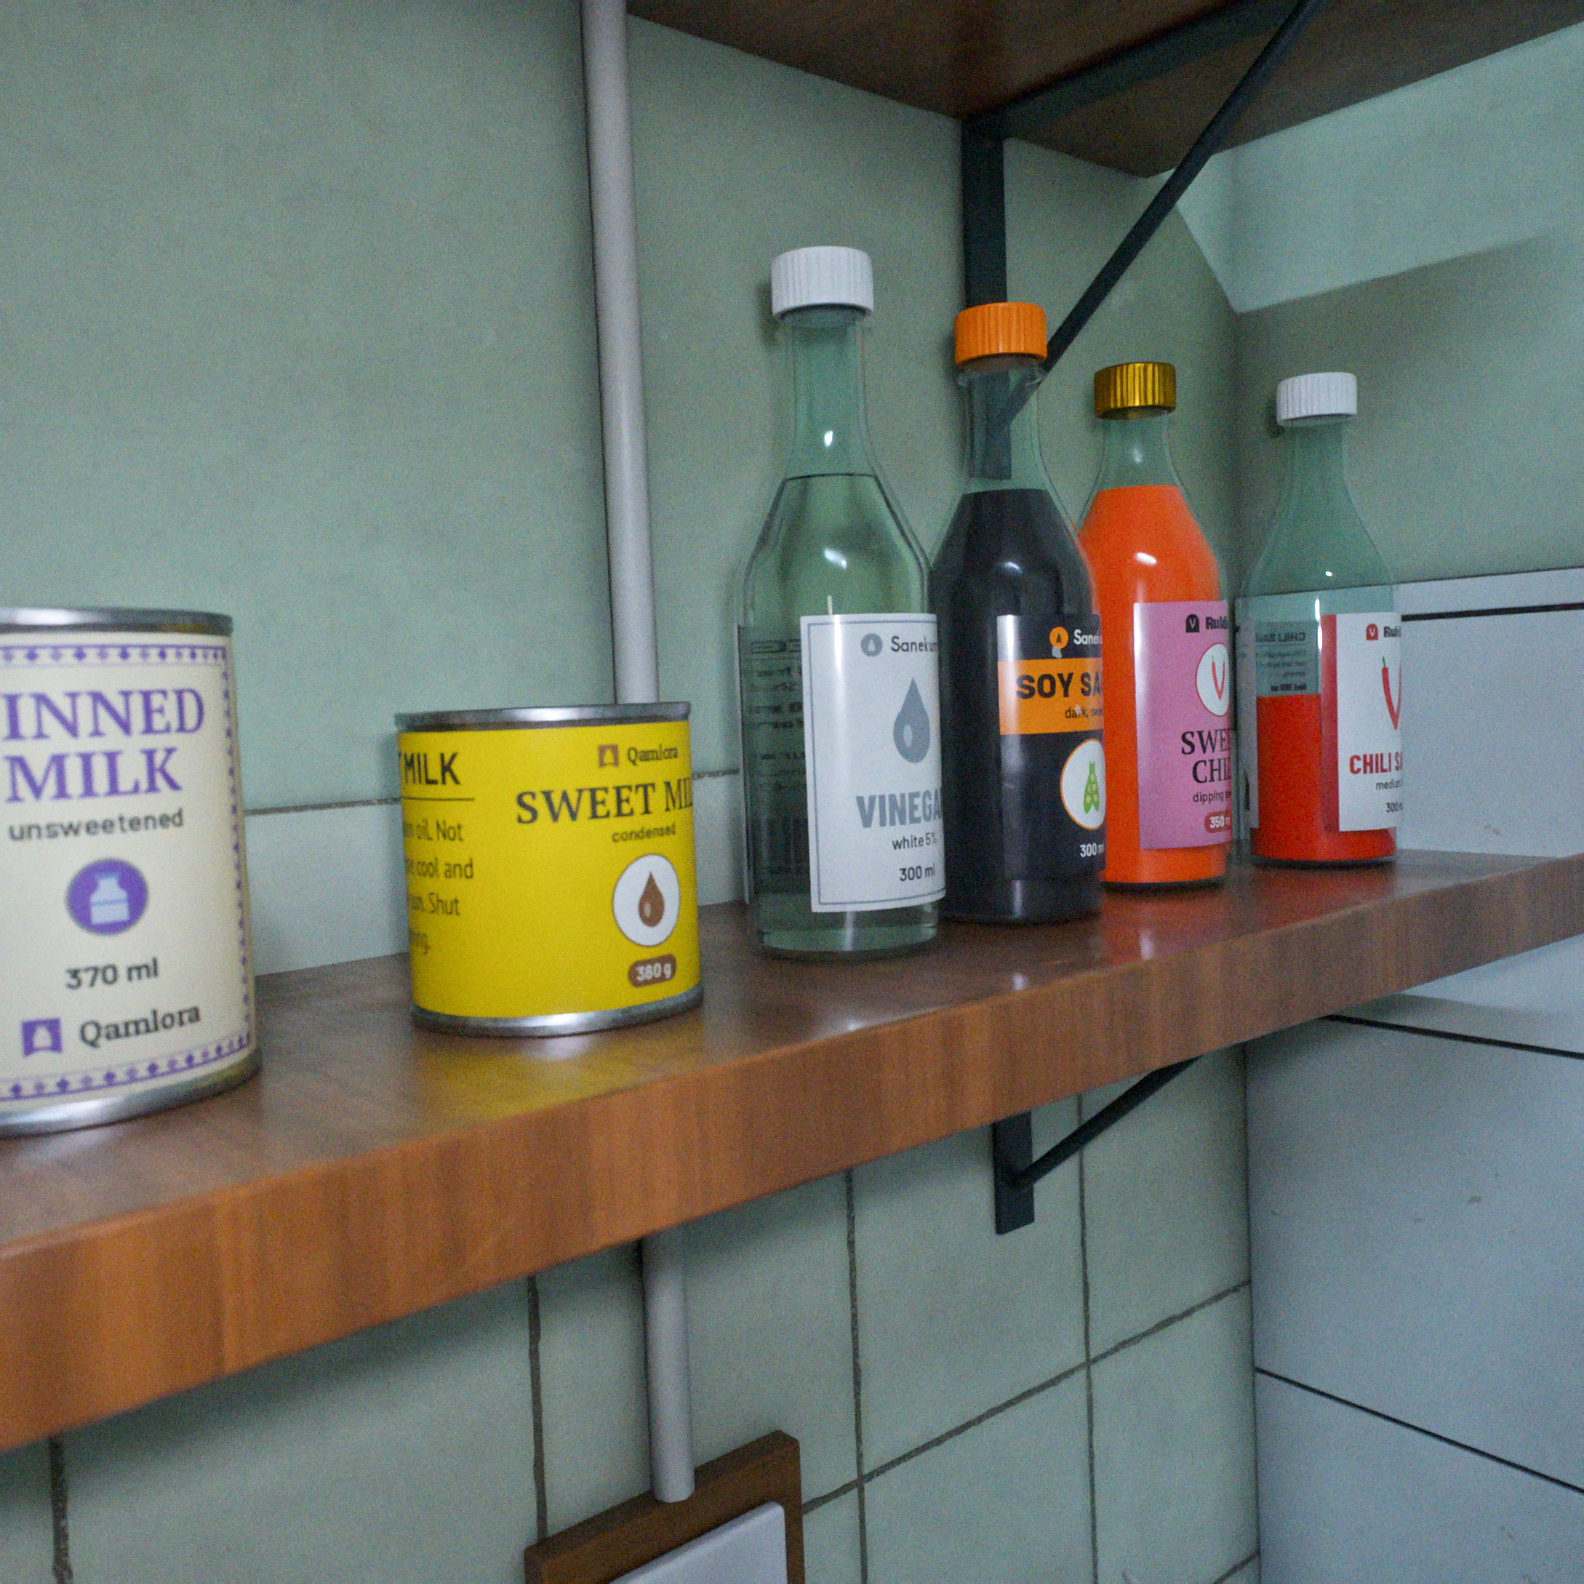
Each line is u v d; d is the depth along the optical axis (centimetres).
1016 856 47.5
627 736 35.6
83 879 29.0
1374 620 57.9
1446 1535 73.4
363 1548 47.8
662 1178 28.5
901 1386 63.5
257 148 44.8
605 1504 53.8
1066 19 54.8
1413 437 71.7
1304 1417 78.9
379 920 47.5
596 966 35.4
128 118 42.5
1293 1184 78.2
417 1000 37.0
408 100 47.9
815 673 42.0
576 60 51.9
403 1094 30.5
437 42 48.5
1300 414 59.1
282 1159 26.5
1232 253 77.9
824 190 59.5
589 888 35.2
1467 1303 71.7
